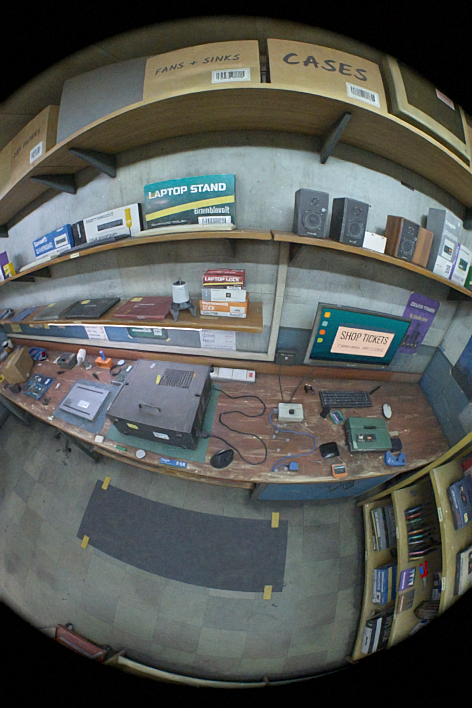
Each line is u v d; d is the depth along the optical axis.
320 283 0.868
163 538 0.960
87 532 0.857
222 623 0.422
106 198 0.689
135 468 1.398
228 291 0.778
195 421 0.827
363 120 0.211
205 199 0.658
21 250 0.853
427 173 0.312
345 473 0.710
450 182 0.247
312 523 1.033
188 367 1.047
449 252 0.428
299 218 0.529
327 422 0.958
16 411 1.350
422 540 0.360
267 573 0.757
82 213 0.732
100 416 0.973
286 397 1.109
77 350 1.407
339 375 1.183
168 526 1.041
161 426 0.764
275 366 1.207
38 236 0.797
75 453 1.405
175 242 0.838
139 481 1.310
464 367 0.649
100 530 0.904
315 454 0.822
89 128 0.240
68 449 1.381
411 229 0.431
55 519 0.842
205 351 1.208
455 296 0.626
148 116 0.289
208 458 0.832
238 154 0.549
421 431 0.800
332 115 0.247
